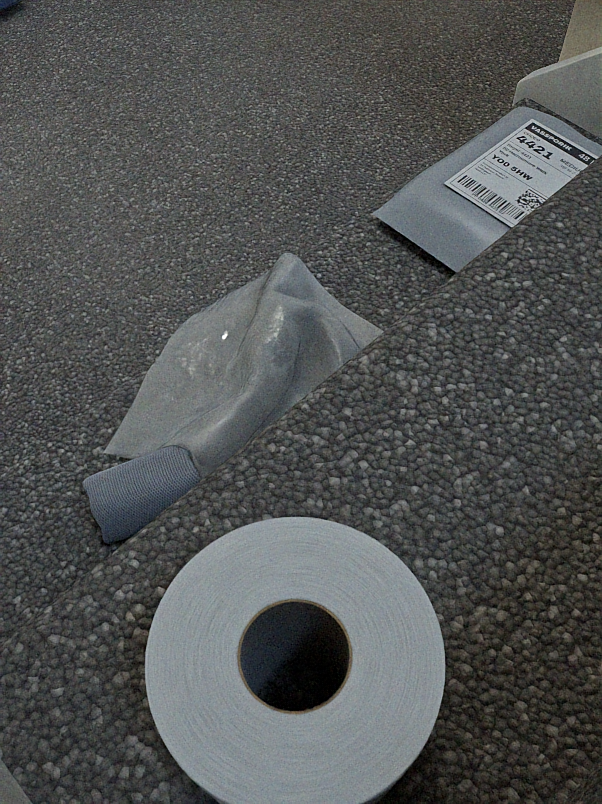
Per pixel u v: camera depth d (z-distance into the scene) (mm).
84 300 1043
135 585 402
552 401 460
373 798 269
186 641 289
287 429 452
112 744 360
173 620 293
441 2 1422
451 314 496
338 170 1175
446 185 788
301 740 270
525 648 382
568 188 559
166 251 1089
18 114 1260
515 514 421
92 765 355
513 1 1424
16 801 324
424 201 785
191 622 293
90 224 1120
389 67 1314
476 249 755
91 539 638
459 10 1407
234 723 273
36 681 376
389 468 437
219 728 272
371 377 470
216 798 263
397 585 300
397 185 1156
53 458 679
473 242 756
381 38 1360
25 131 1236
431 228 779
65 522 646
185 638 290
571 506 423
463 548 411
